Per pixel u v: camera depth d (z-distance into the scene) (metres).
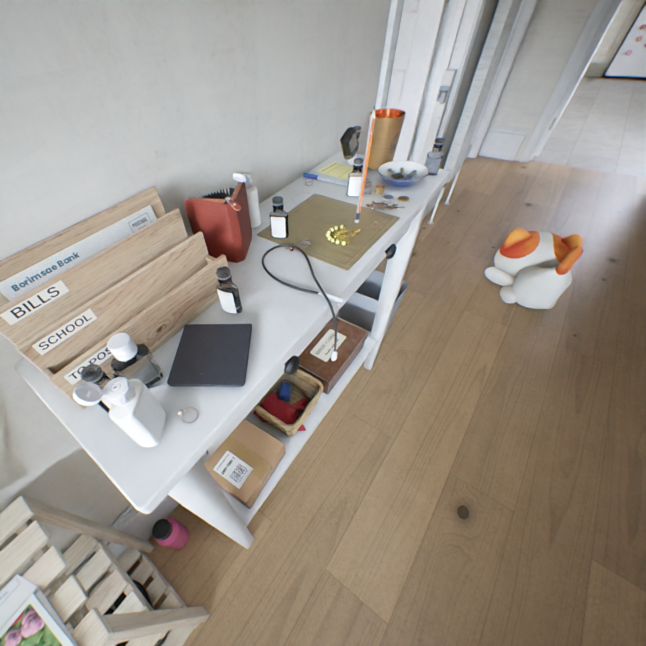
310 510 0.990
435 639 0.782
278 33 0.560
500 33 1.363
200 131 0.522
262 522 0.978
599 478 0.993
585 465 1.020
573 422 1.115
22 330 0.358
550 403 1.168
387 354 1.367
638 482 0.978
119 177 0.452
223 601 0.859
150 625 0.514
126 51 0.393
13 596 0.436
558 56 2.082
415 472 1.042
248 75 0.549
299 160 0.769
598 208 2.006
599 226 1.877
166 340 0.435
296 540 0.940
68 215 0.421
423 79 1.468
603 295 1.507
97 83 0.384
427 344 1.388
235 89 0.540
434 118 1.533
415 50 1.420
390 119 0.660
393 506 0.981
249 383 0.383
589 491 0.971
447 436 1.114
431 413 1.174
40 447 0.543
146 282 0.415
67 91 0.365
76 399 0.260
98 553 0.670
